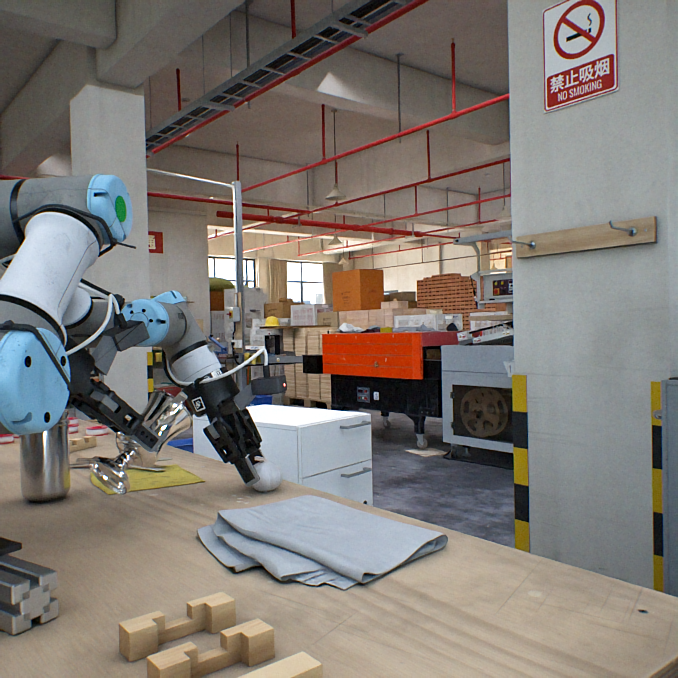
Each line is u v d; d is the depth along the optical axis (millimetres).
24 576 541
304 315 9657
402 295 9363
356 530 699
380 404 5751
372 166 10267
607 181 1872
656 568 1796
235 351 7207
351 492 2381
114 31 5106
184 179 9981
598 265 1902
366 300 8944
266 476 932
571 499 1997
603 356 1900
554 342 2024
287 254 17916
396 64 7001
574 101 1941
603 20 1862
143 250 5786
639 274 1809
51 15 4814
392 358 5485
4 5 4617
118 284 5648
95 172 5521
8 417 513
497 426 5021
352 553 643
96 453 1288
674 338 1766
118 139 5642
